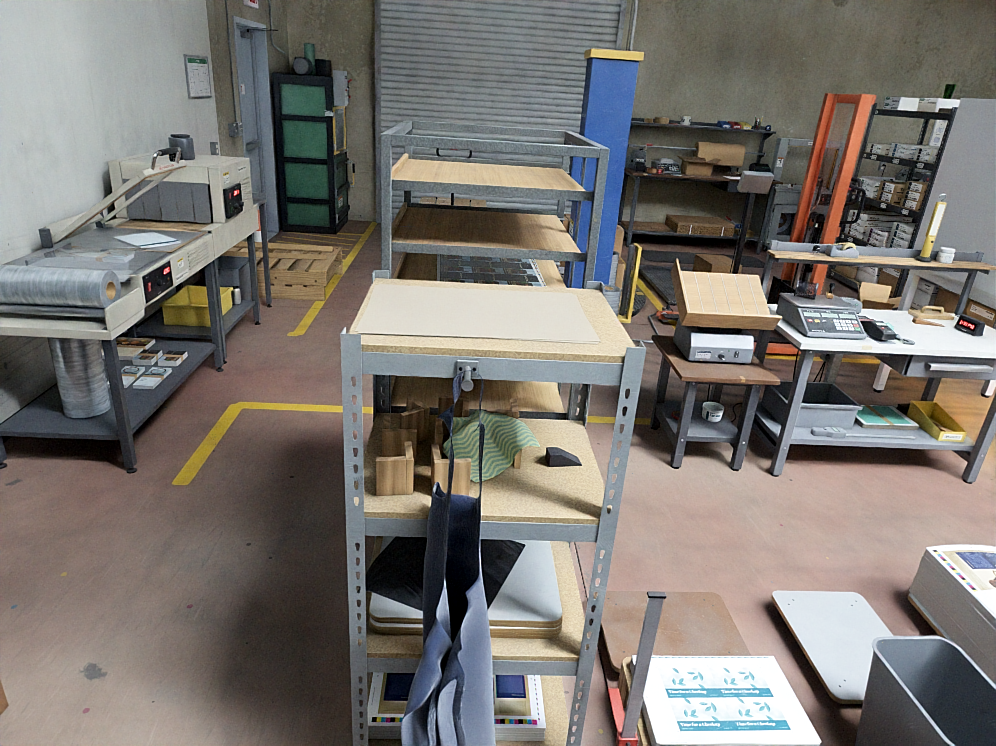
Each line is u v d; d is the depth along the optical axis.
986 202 3.544
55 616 2.217
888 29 7.961
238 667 2.075
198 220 3.954
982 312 5.226
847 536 2.919
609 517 1.407
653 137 8.360
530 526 1.413
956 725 1.813
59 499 2.803
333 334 4.789
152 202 3.903
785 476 3.358
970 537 2.971
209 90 5.463
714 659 1.943
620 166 4.433
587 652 1.558
